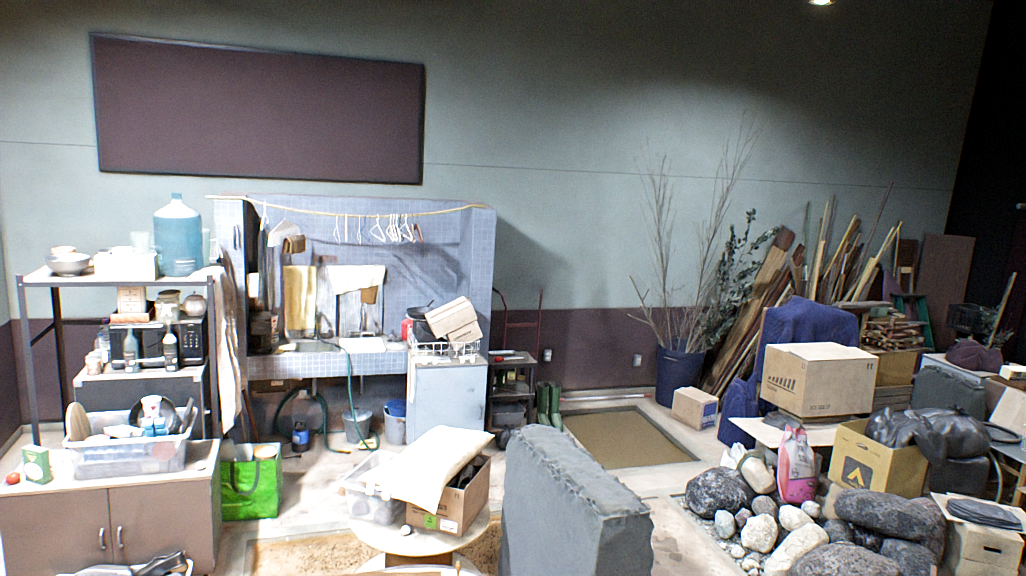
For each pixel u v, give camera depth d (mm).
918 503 4458
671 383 6821
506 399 5855
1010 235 7363
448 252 5821
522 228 6381
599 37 6163
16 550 3447
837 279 7238
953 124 7683
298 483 5001
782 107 6936
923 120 7538
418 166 5891
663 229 6852
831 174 7329
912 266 7918
